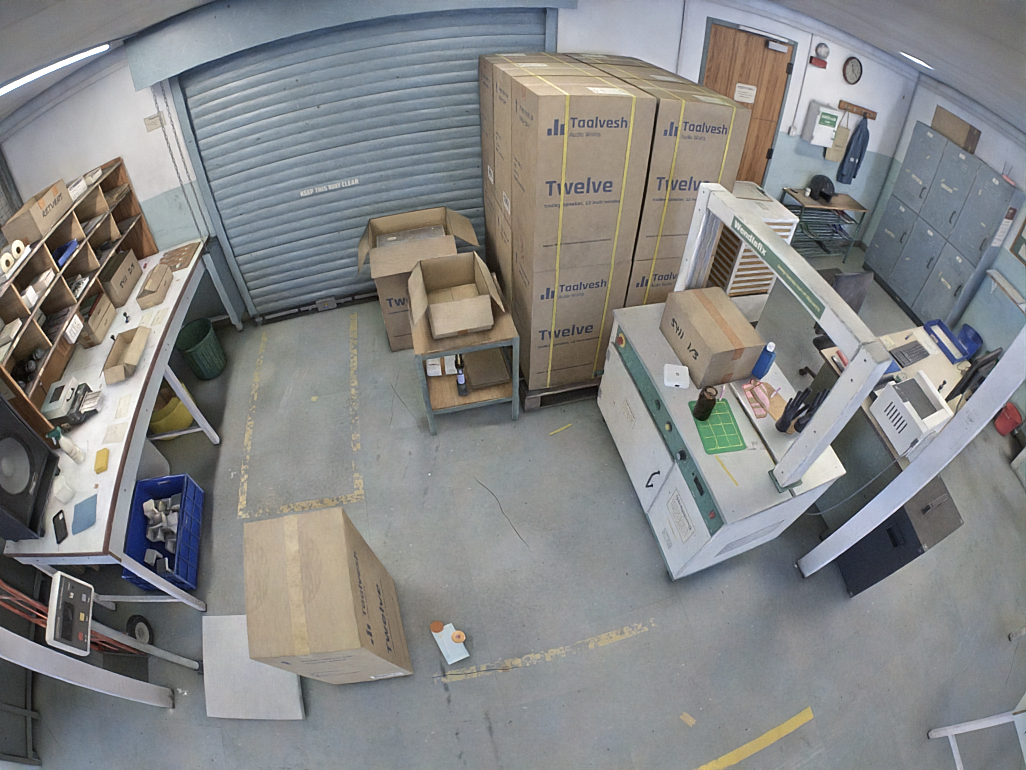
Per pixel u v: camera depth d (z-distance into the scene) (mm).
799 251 3656
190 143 1994
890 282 3415
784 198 3446
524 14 2028
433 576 1983
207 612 1759
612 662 1706
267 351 2940
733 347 1578
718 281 2517
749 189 2323
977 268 2334
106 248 1883
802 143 3006
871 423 1585
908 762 1060
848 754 1210
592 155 1568
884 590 1745
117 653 1457
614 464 2373
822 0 1114
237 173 2298
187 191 2273
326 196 2603
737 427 1582
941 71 1446
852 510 1761
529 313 2168
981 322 2633
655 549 2053
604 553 2053
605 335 2340
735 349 1573
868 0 713
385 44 2004
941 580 1694
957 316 2839
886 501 1337
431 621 1841
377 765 1382
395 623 1672
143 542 1884
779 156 3091
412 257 2333
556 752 1446
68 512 1194
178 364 2878
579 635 1797
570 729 1514
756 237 1308
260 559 1239
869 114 2769
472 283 2346
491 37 2104
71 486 1272
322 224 2745
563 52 2273
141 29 1196
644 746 1437
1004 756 784
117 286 1981
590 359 2453
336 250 2911
